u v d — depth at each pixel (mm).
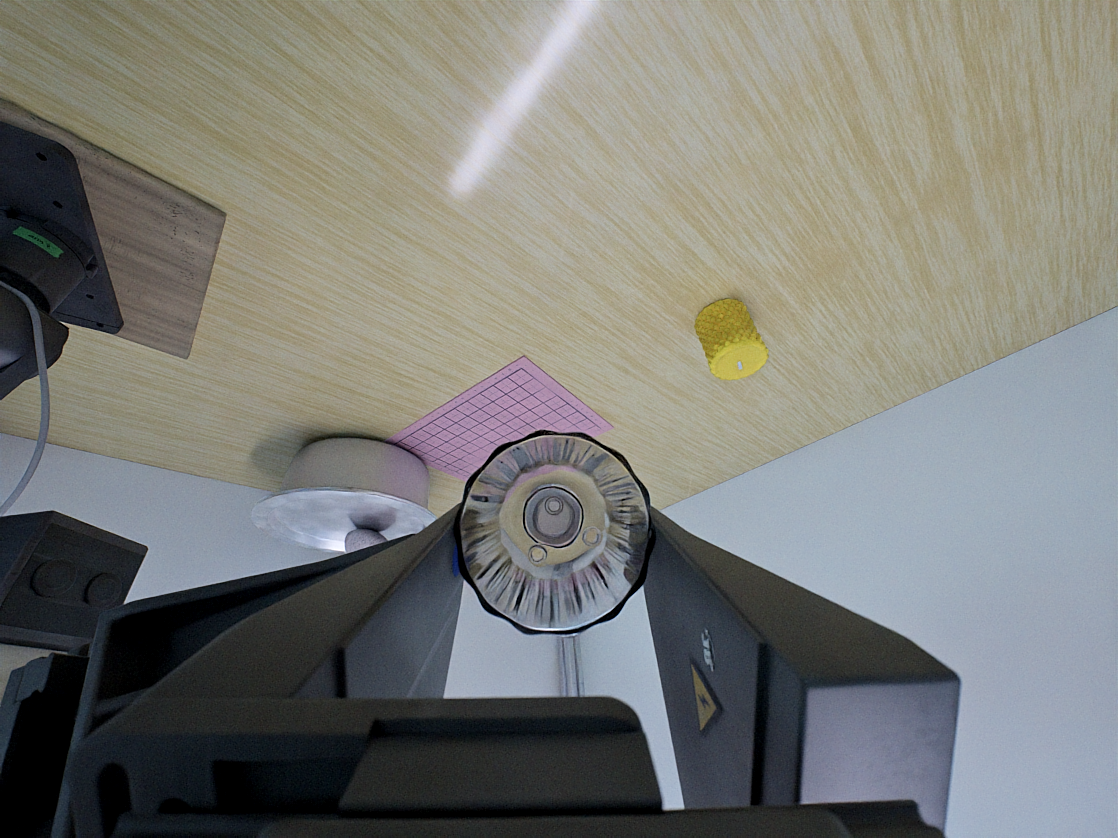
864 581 645
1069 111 342
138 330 440
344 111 308
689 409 655
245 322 455
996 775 483
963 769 504
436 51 284
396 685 73
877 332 546
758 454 794
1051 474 534
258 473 711
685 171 362
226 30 266
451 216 379
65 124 298
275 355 497
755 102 323
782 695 54
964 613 551
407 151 333
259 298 432
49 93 282
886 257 451
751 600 69
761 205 393
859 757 51
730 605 68
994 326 553
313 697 52
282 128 313
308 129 315
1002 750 486
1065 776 447
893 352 581
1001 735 491
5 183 308
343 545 727
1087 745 443
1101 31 298
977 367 625
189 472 692
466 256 412
